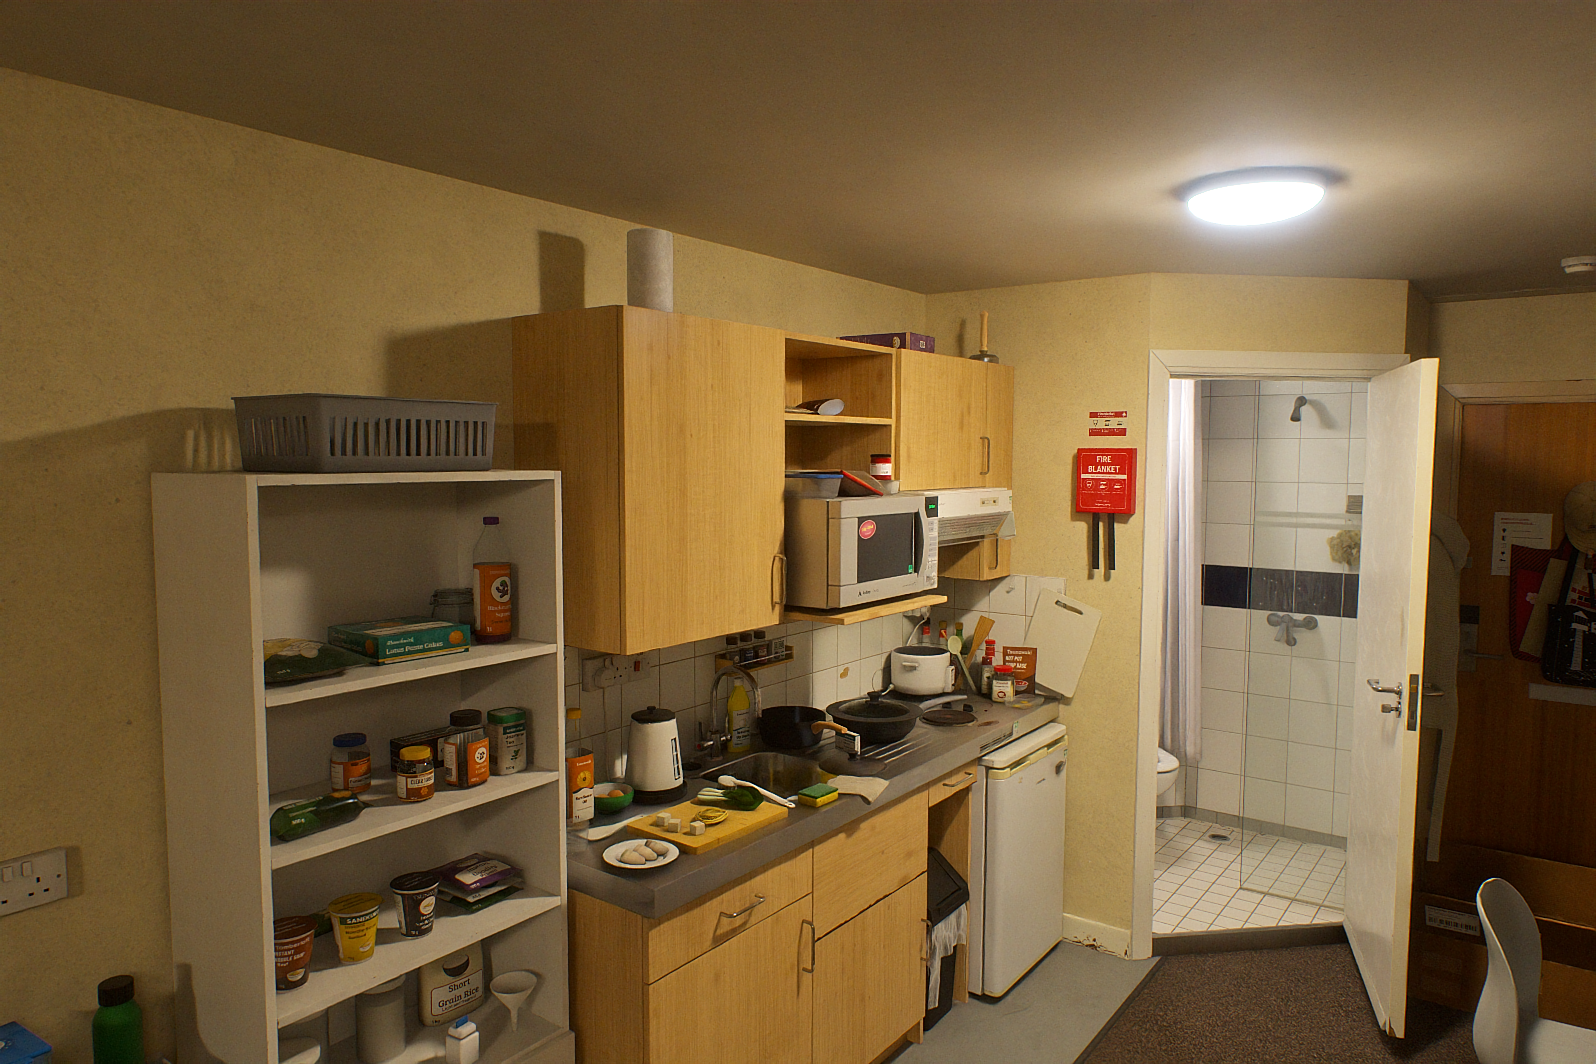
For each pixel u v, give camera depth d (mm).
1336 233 2975
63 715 1834
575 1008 2376
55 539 1811
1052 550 3899
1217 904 4110
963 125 2007
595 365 2389
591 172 2353
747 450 2699
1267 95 1834
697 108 1913
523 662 2312
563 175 2379
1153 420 3647
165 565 1899
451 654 2116
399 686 2326
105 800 1894
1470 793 4335
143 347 1907
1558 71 1715
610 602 2407
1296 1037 3300
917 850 3138
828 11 1491
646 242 2588
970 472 3699
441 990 2304
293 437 2068
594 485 2415
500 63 1695
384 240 2277
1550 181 2403
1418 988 3538
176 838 1942
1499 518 4216
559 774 2264
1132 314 3667
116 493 1883
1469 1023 3384
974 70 1719
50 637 1813
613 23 1536
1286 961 3794
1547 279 3740
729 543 2660
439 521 2387
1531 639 4117
